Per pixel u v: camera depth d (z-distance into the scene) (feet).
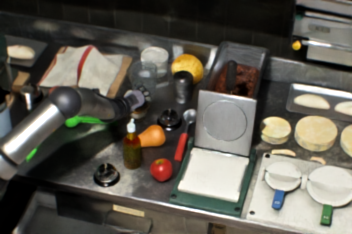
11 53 9.320
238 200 7.827
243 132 8.052
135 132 7.864
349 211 7.792
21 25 9.546
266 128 8.552
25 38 9.675
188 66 8.968
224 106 7.940
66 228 10.470
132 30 9.322
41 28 9.511
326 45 8.430
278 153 8.416
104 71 9.048
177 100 8.911
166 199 7.879
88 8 9.238
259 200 7.841
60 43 9.613
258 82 8.472
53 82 8.980
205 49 9.187
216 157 8.175
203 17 8.966
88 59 8.950
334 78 9.053
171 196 7.817
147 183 8.021
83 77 8.859
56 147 8.326
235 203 7.797
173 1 8.903
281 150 8.442
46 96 8.905
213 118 8.040
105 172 7.905
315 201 7.866
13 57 9.348
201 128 8.132
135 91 8.139
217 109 7.975
